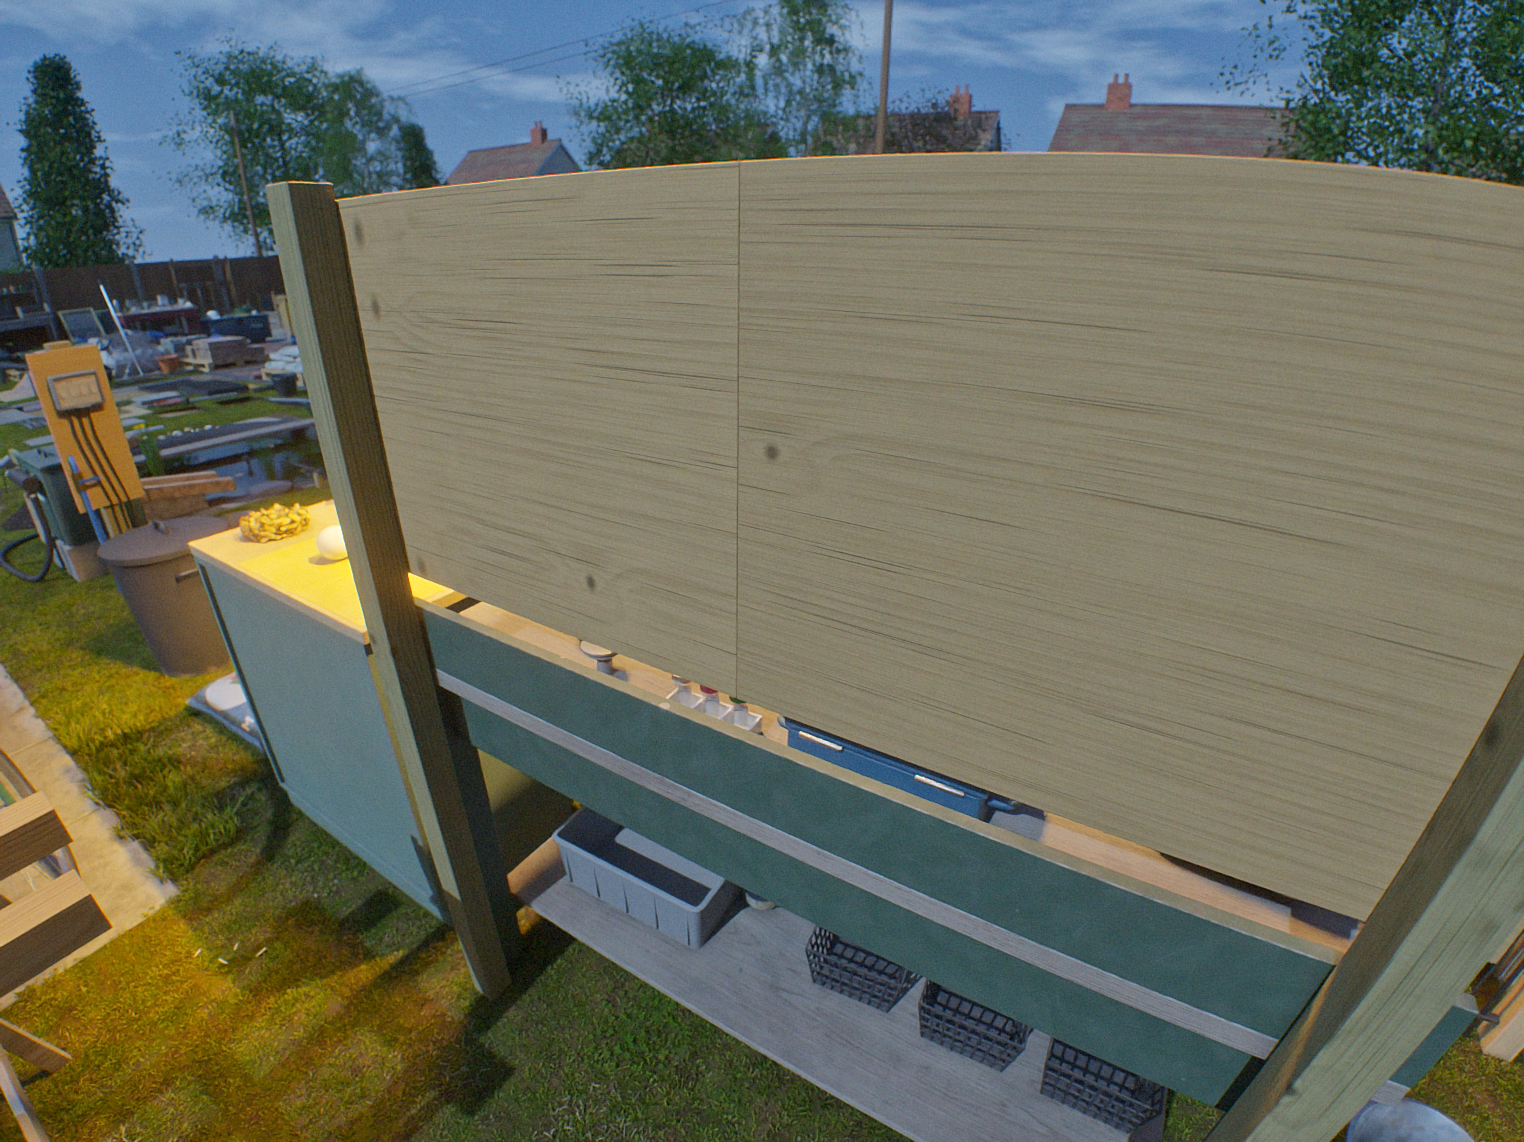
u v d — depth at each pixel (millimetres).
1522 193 304
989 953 769
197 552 1582
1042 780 609
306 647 1442
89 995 1382
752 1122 1262
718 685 781
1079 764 583
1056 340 470
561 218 650
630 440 711
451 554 968
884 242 505
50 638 2771
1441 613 402
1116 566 506
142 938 1533
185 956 1504
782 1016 1263
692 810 958
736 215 557
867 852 765
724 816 874
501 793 1671
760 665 736
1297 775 488
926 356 522
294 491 4663
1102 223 427
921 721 654
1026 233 453
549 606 891
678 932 1390
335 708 1483
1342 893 499
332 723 1530
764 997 1298
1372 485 400
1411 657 420
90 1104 1168
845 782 741
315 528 1697
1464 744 418
